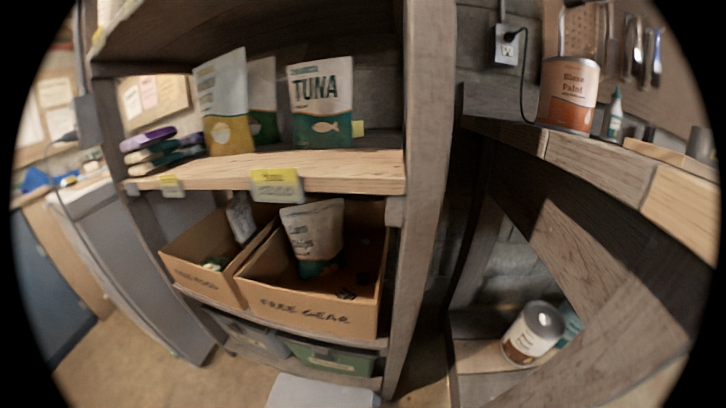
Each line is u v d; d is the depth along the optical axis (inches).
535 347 16.83
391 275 20.70
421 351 29.54
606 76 12.51
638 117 13.69
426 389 23.65
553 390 6.02
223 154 14.19
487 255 23.43
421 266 9.25
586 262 6.55
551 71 8.65
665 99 10.36
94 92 7.61
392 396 23.18
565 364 5.99
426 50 5.22
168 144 12.77
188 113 26.78
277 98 24.15
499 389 17.12
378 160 9.87
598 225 6.04
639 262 3.64
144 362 21.01
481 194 20.82
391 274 20.83
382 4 11.58
